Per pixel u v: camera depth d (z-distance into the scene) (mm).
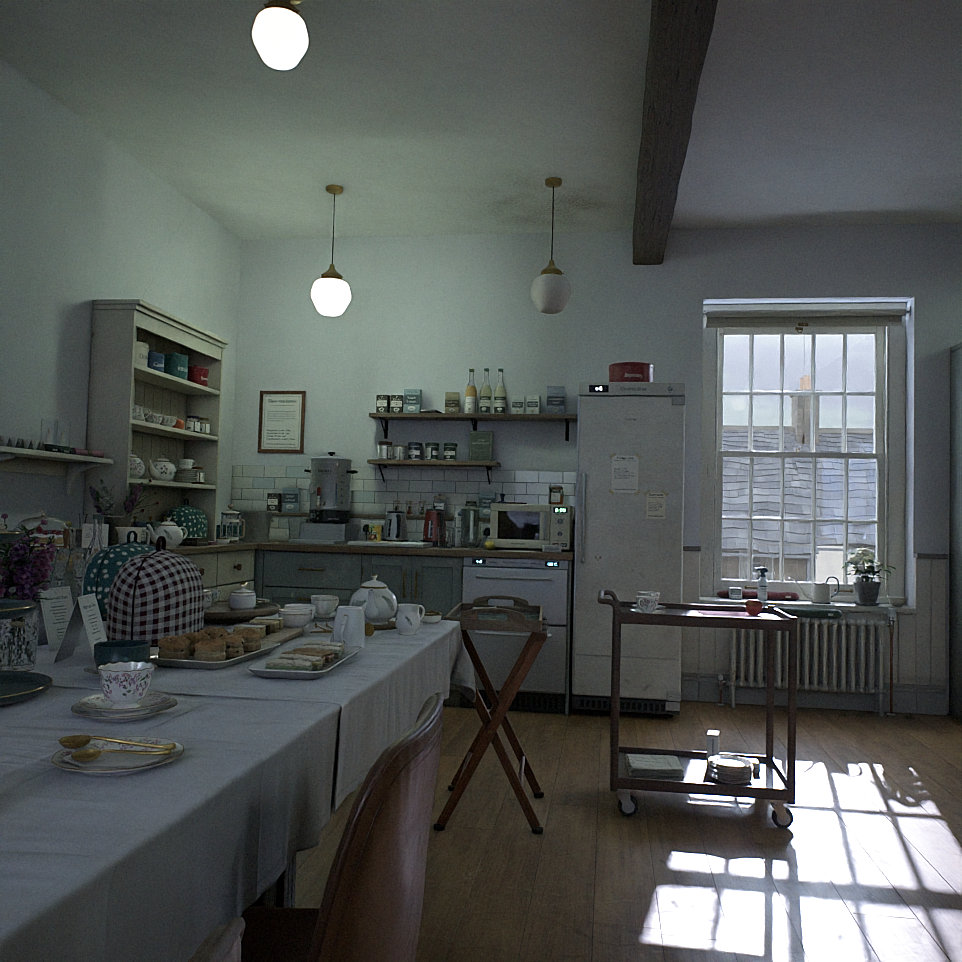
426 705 1265
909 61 3398
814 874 2674
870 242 5244
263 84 3718
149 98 3872
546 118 3964
